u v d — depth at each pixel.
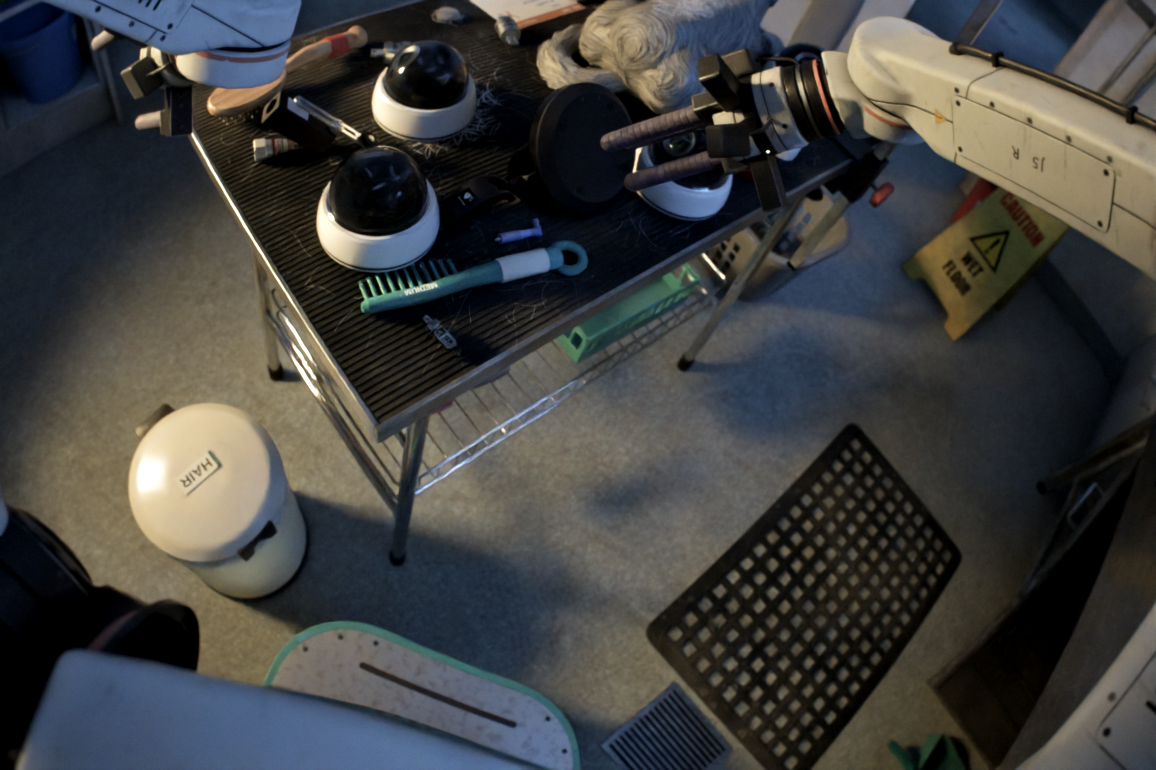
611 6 0.783
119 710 0.162
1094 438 1.883
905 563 1.520
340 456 1.358
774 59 0.492
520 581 1.324
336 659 0.943
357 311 0.632
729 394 1.631
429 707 0.941
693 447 1.544
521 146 0.766
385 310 0.631
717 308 1.411
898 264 2.011
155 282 1.433
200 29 0.367
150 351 1.357
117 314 1.374
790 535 1.487
